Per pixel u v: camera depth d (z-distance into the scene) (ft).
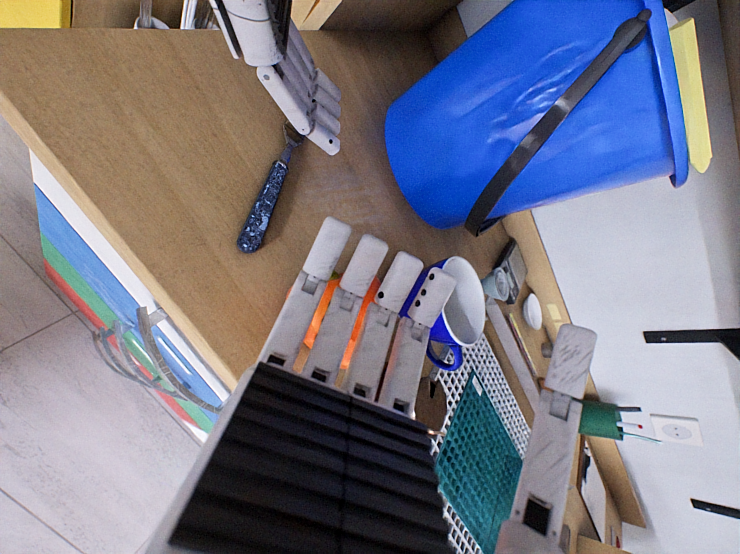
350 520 0.262
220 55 0.859
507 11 1.009
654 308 2.064
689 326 2.011
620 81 0.800
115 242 0.656
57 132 0.588
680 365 2.171
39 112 0.575
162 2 2.186
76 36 0.634
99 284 1.442
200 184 0.760
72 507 2.484
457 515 1.202
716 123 1.487
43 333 2.533
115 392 2.786
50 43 0.603
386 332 0.499
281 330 0.443
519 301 2.194
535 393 1.939
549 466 0.374
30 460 2.372
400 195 1.366
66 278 1.912
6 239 2.477
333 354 0.456
